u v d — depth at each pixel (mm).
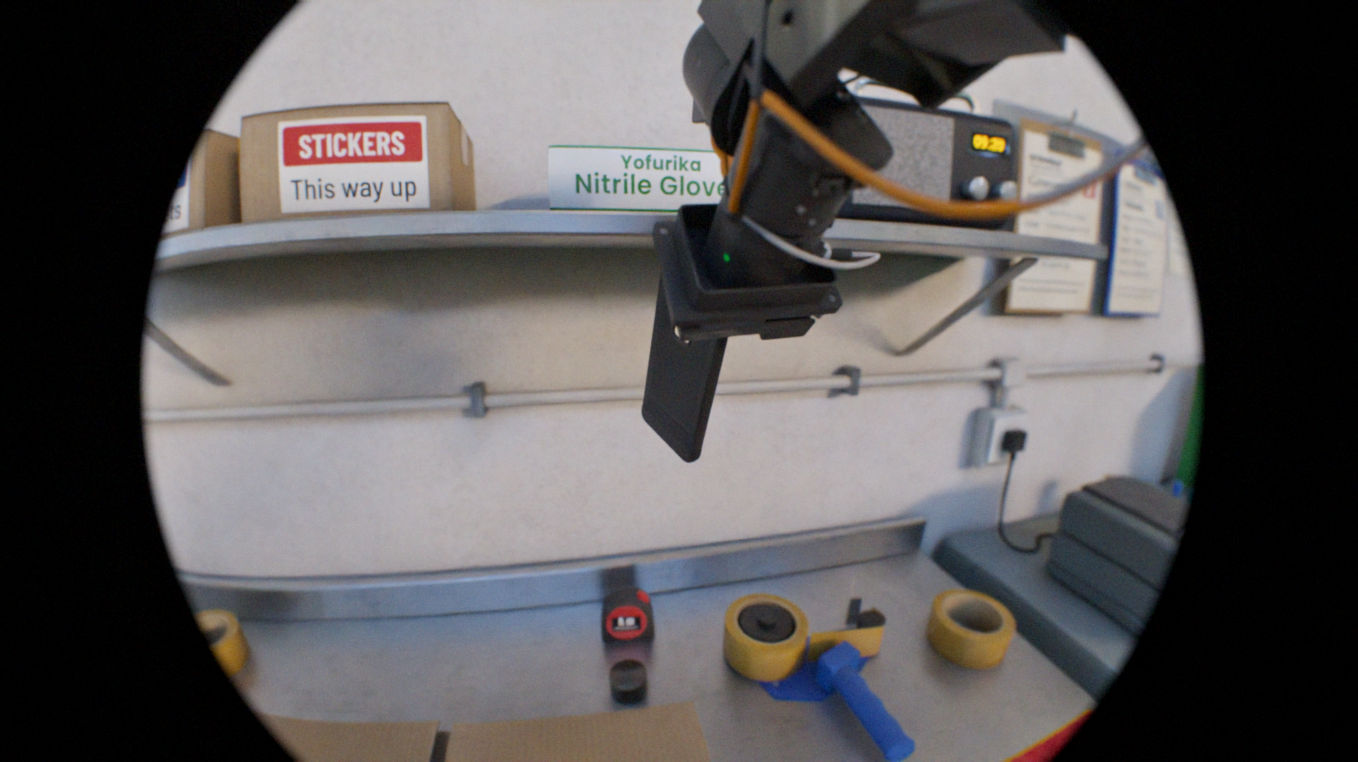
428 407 585
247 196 343
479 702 501
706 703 511
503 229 360
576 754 430
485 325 601
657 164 428
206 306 516
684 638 612
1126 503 603
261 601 577
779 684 532
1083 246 484
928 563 760
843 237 420
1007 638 523
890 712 486
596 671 555
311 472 596
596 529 705
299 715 443
